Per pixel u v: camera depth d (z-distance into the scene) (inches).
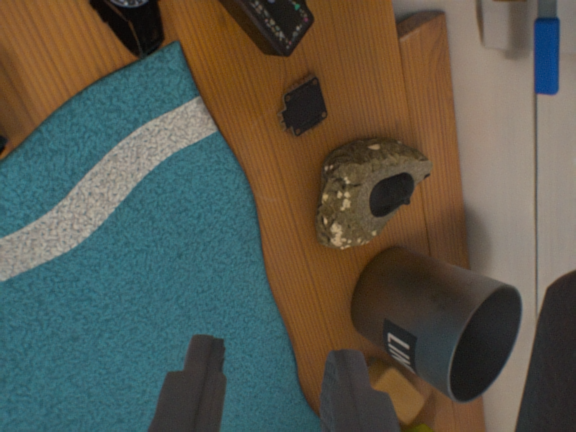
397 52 19.44
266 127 16.59
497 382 31.76
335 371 6.27
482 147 22.99
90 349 14.68
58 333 13.95
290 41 14.94
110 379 15.37
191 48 14.24
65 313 13.88
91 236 13.76
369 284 21.25
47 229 12.99
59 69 12.30
